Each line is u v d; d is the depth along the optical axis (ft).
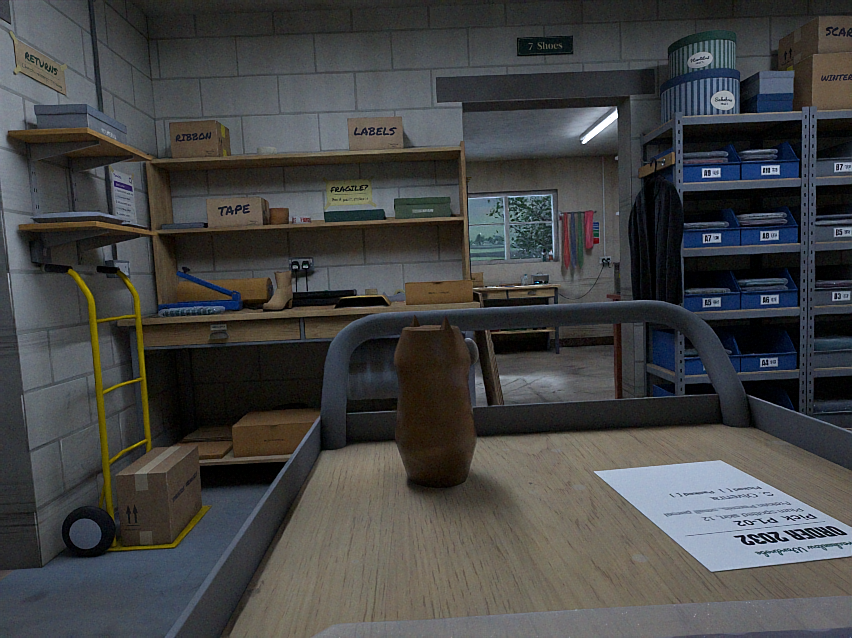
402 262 10.979
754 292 9.686
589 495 1.269
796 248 9.630
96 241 7.977
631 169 10.937
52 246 7.154
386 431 1.778
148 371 9.887
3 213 6.569
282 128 10.699
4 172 6.618
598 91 10.784
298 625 0.839
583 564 0.974
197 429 10.620
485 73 10.714
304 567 1.009
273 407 10.584
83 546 7.097
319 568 1.003
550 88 10.755
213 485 9.519
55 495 7.245
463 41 10.655
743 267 11.161
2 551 6.900
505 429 1.788
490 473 1.438
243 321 8.839
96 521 7.078
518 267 24.157
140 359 8.262
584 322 2.001
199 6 10.174
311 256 10.917
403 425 1.372
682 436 1.672
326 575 0.978
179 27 10.498
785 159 9.866
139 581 6.499
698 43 9.540
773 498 1.200
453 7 10.597
